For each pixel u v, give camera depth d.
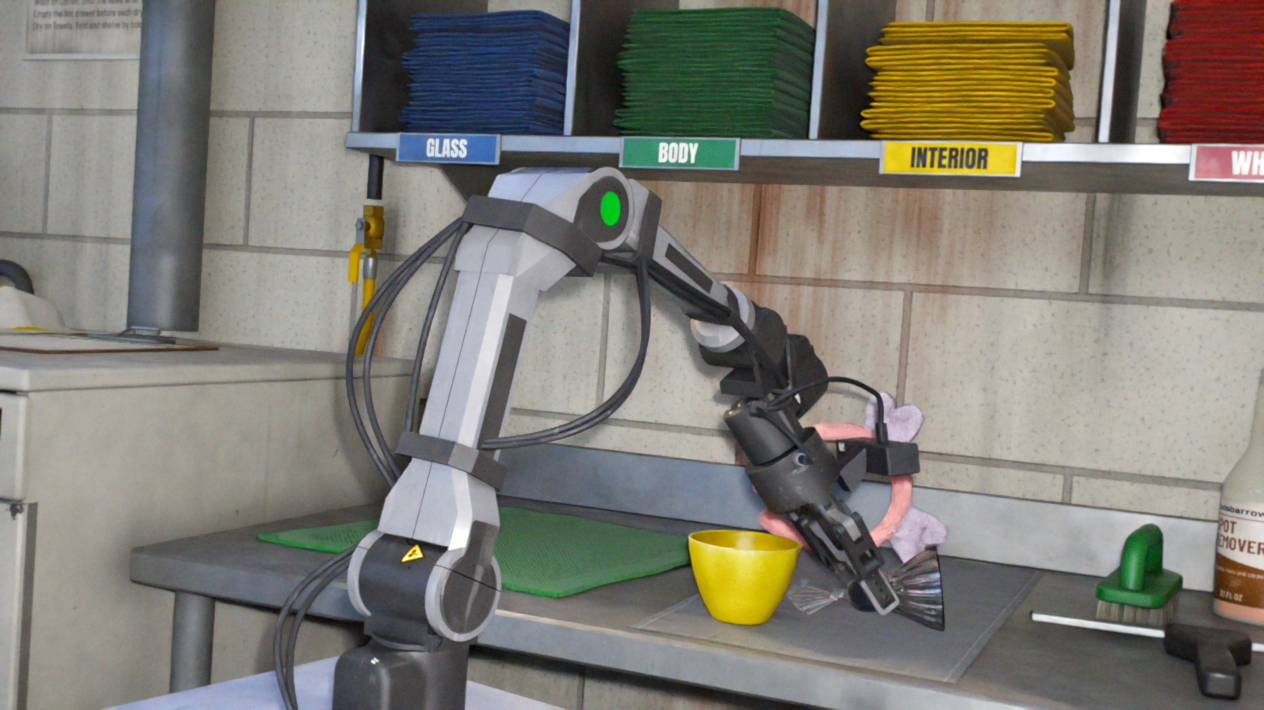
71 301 2.240
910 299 1.691
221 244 2.117
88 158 2.223
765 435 1.213
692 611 1.262
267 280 2.083
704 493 1.779
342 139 2.026
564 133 1.556
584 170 0.970
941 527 1.522
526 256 0.928
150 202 2.026
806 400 1.249
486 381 0.910
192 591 1.359
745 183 1.770
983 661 1.156
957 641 1.216
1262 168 1.257
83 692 1.373
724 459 1.791
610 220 0.976
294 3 2.058
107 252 2.209
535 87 1.624
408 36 1.748
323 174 2.040
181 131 2.028
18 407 1.279
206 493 1.513
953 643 1.207
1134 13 1.445
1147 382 1.583
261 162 2.085
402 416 1.856
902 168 1.389
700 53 1.553
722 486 1.769
